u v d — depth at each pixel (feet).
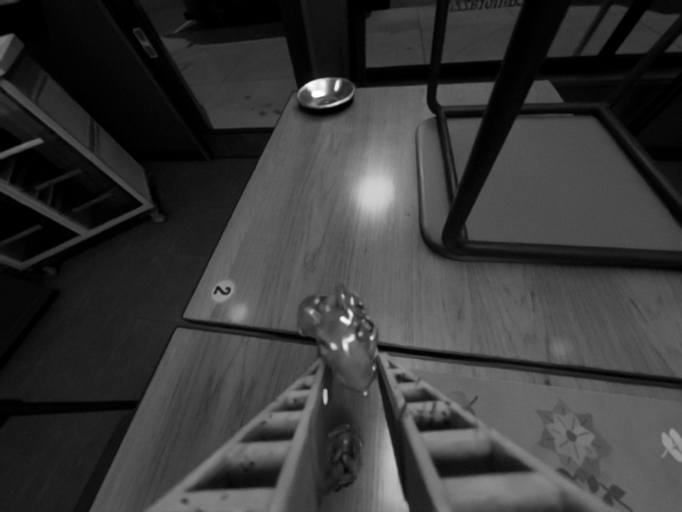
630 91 3.549
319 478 0.187
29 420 3.139
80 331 3.777
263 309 1.063
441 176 1.312
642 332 0.854
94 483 1.529
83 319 3.889
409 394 0.227
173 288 4.027
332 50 3.628
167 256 4.420
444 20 1.201
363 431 0.790
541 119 1.492
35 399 3.279
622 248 0.913
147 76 4.325
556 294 0.961
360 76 3.165
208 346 0.999
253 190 1.503
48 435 3.019
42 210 3.669
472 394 0.810
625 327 0.869
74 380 3.366
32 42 4.040
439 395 0.206
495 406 0.785
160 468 0.792
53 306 4.098
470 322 0.939
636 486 0.651
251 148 5.536
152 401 0.907
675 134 3.975
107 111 5.082
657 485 0.647
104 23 3.678
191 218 4.899
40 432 3.047
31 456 2.911
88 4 3.488
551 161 1.286
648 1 2.941
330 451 0.604
